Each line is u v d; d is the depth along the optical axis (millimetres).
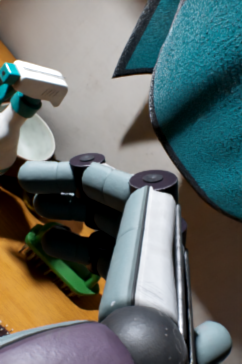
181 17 394
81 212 138
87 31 539
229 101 402
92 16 526
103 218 130
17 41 593
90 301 605
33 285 538
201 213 601
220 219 592
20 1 559
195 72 390
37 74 357
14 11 571
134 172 617
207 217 600
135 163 608
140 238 74
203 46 382
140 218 81
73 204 138
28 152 641
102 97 578
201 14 379
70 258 142
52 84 374
